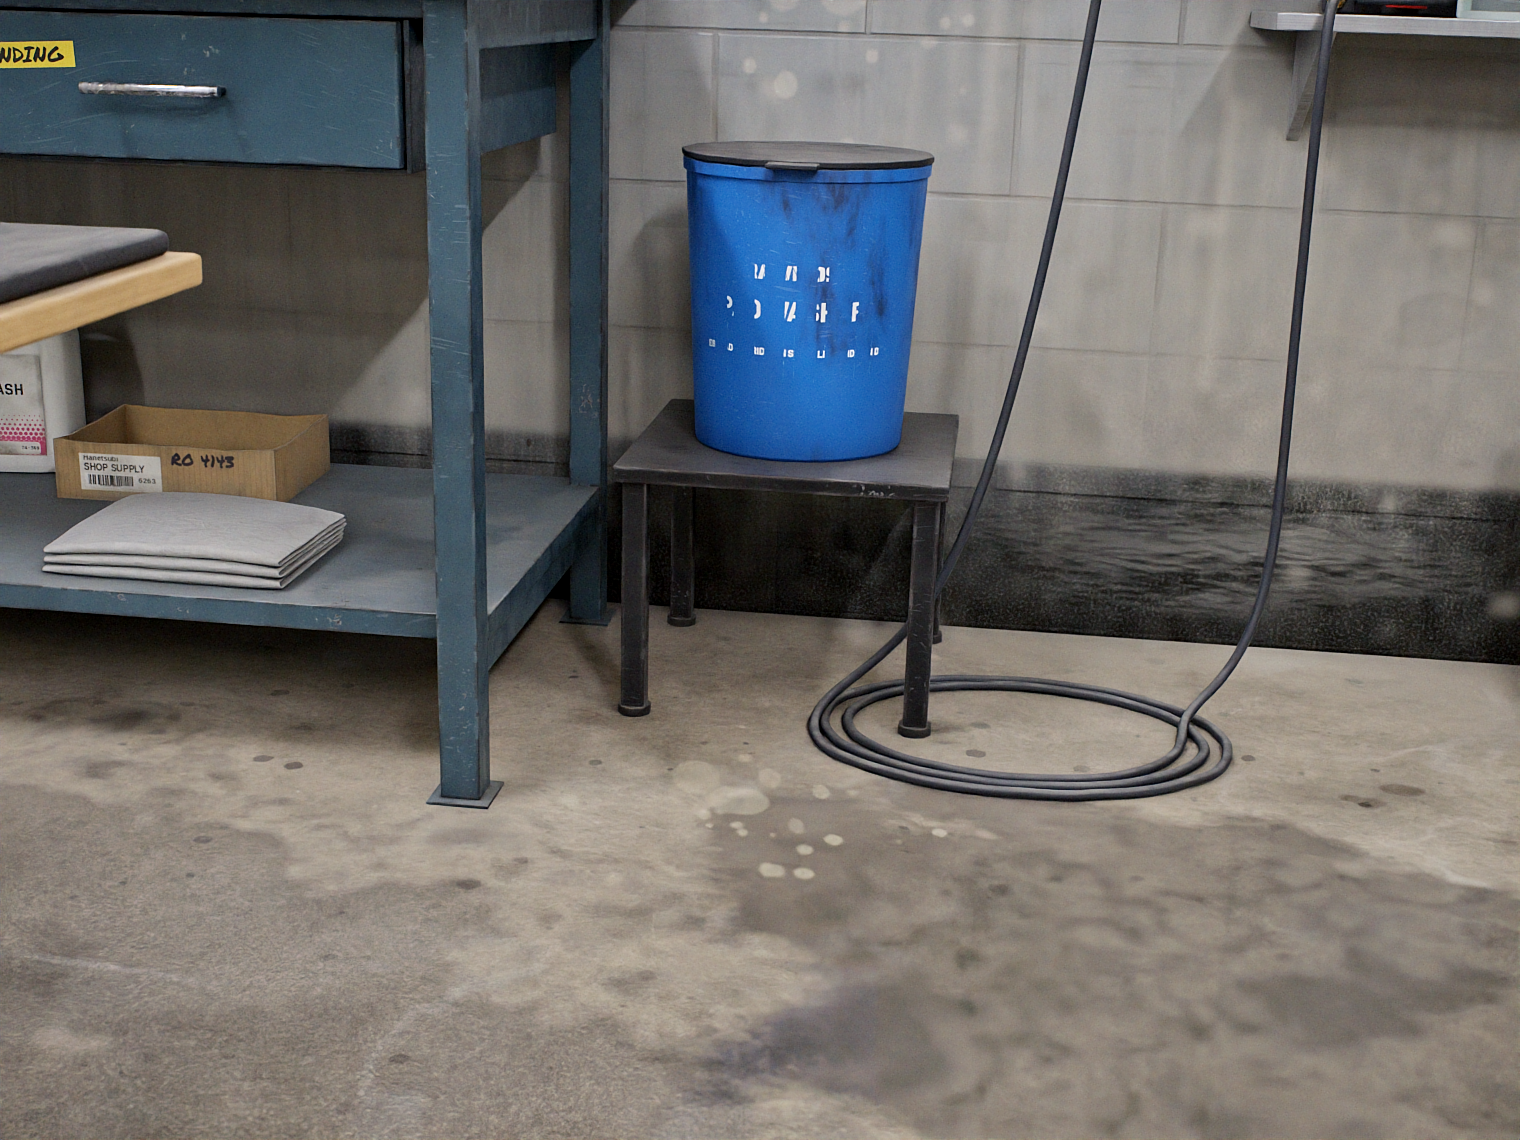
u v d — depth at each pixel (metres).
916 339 2.570
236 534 2.157
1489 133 2.393
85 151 1.899
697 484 2.213
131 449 2.435
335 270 2.651
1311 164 2.154
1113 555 2.622
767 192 2.157
